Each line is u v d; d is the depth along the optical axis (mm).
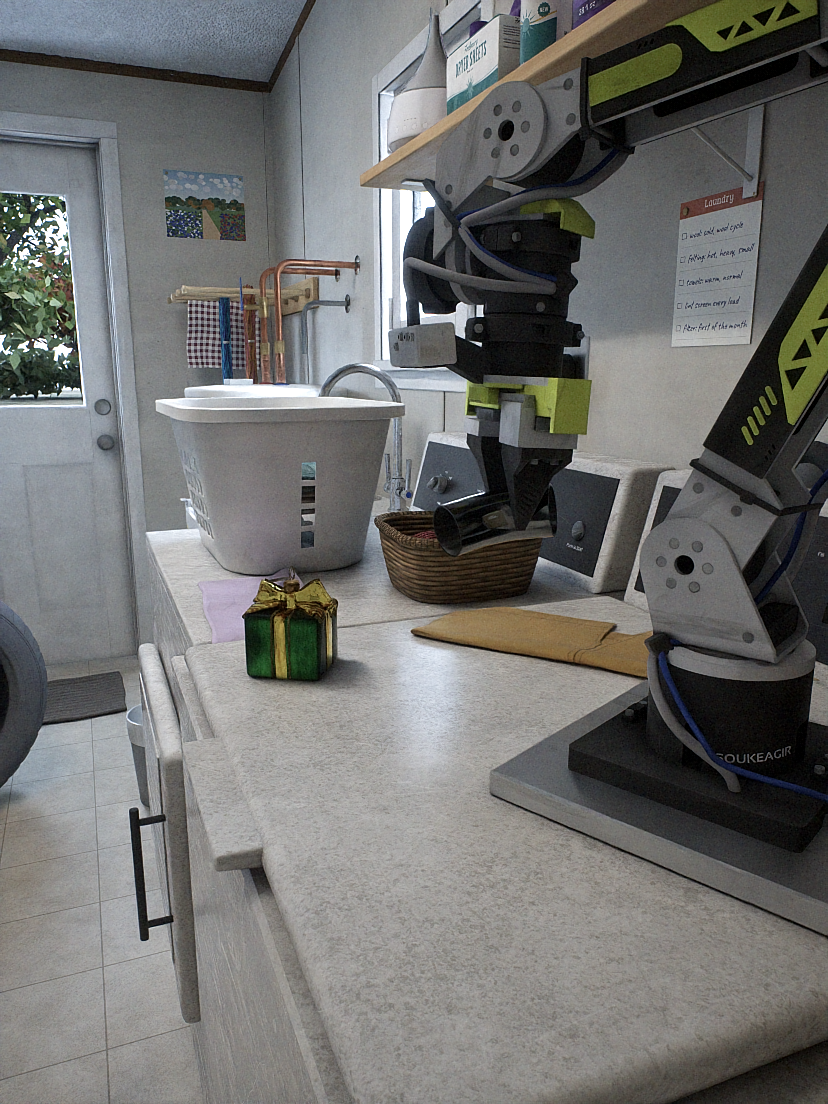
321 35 2519
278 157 3131
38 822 2239
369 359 2362
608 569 1075
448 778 541
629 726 544
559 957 376
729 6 414
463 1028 336
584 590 1099
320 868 444
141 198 3077
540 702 664
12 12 2597
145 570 3353
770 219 984
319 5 2513
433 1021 340
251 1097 571
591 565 1096
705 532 469
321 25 2511
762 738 469
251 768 555
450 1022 339
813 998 353
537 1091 307
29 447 3195
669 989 357
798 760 496
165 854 1128
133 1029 1536
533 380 518
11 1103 1381
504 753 576
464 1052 324
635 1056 322
